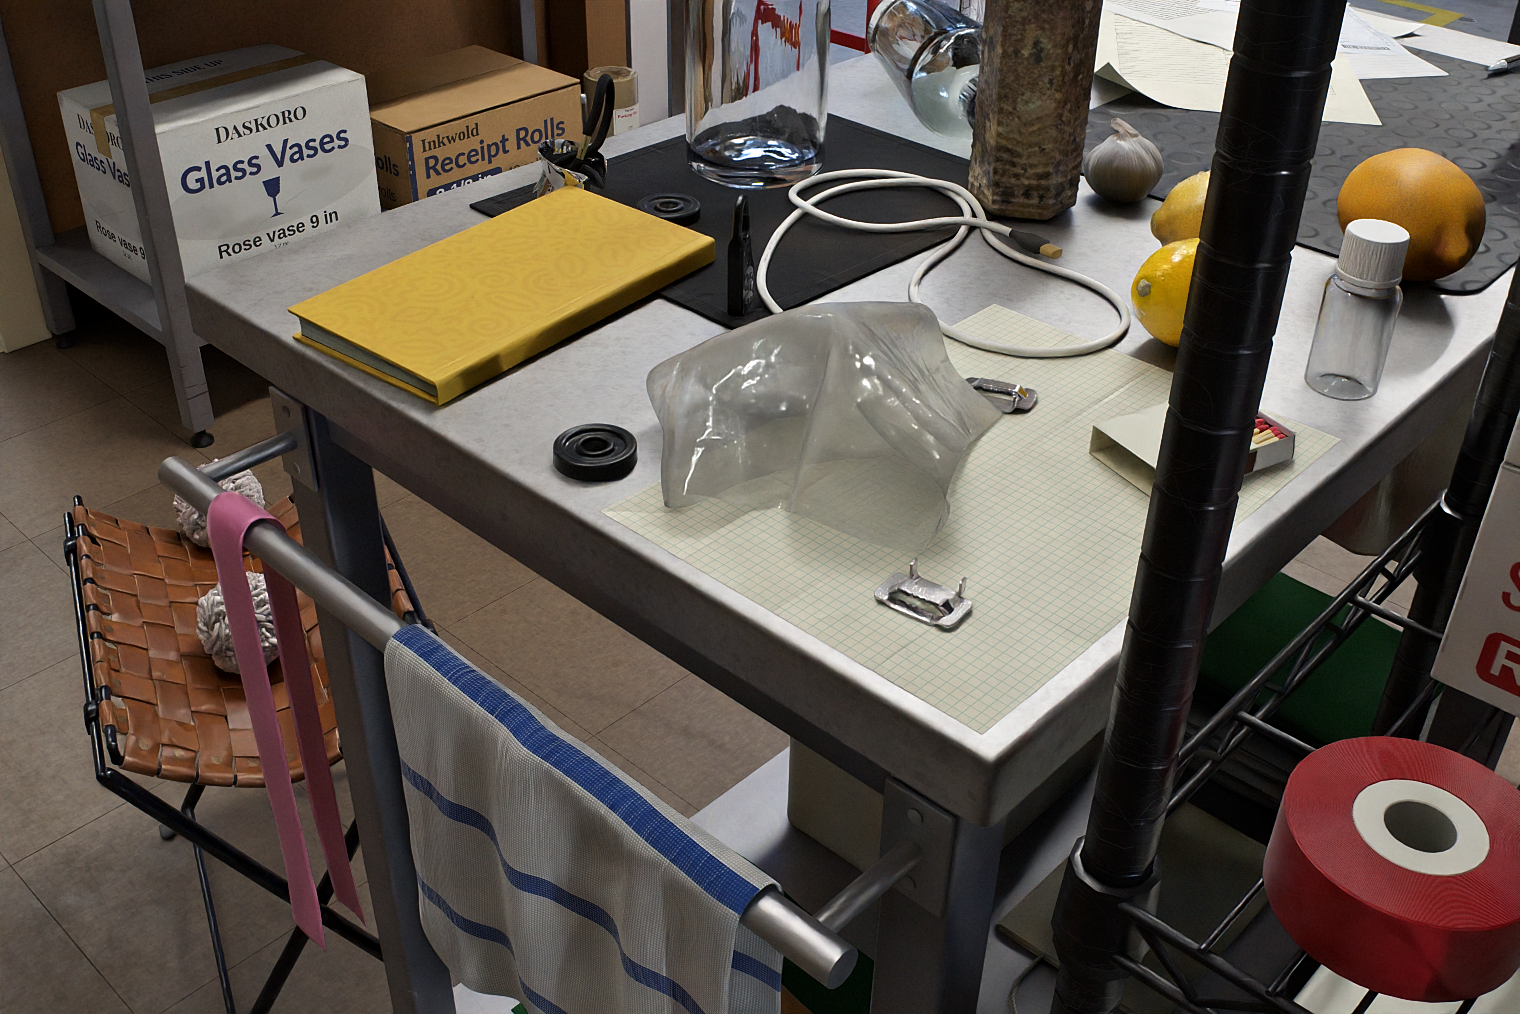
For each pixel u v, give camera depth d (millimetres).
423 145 2634
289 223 2508
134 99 2106
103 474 2356
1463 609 594
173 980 1551
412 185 2651
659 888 644
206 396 2388
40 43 2525
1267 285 396
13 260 2625
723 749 1859
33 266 2621
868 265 890
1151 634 464
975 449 723
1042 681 582
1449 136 1102
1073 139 933
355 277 873
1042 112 910
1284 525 682
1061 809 1474
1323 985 654
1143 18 1342
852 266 889
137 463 2384
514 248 864
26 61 2520
